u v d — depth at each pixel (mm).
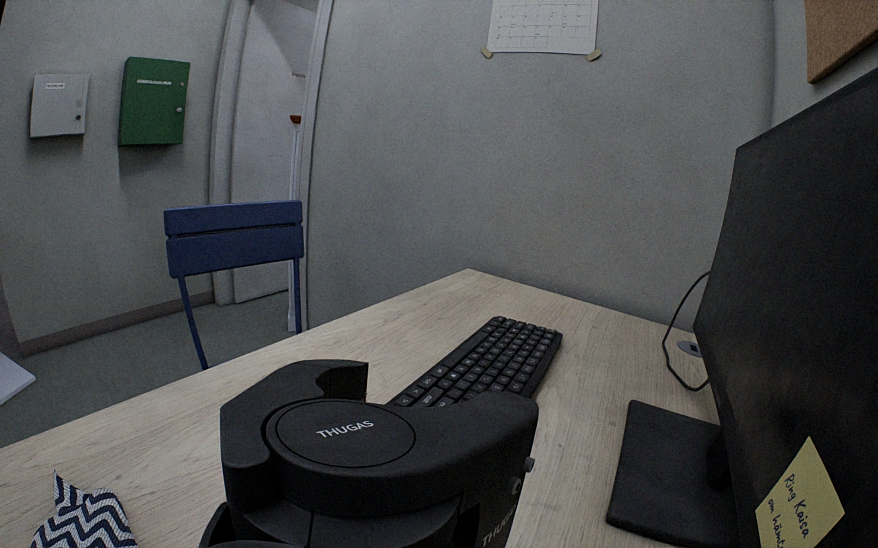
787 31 403
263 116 1890
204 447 264
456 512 76
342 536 58
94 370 1106
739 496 156
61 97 857
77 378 1011
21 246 891
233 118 1752
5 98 623
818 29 264
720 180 641
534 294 844
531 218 901
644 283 782
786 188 213
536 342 544
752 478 150
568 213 849
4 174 734
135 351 1348
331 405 97
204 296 1983
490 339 542
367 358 480
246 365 408
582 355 565
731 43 543
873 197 94
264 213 855
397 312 644
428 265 1097
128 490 185
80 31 838
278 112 1974
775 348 186
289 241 928
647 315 790
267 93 1854
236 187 1882
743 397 215
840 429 88
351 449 75
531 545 228
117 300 1449
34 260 968
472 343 525
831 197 138
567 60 760
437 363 470
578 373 507
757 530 116
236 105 1721
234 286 2057
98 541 120
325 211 1298
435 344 548
